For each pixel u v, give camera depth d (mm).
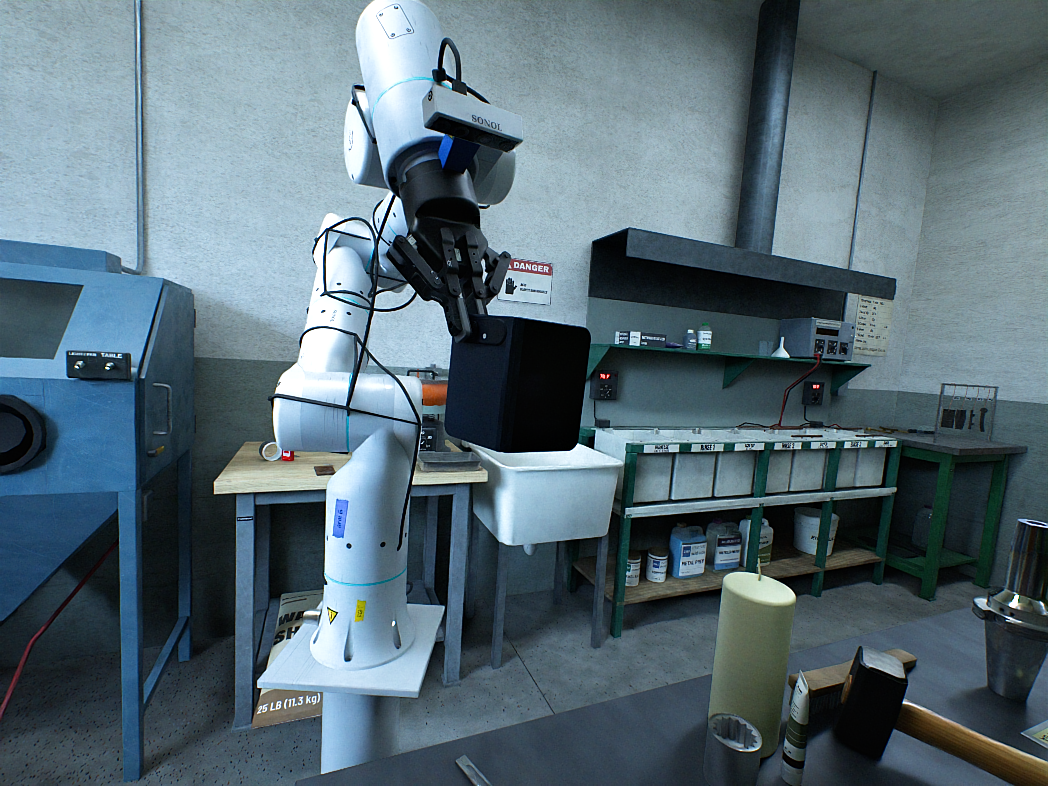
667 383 2779
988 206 3171
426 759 465
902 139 3340
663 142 2610
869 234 3323
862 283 2843
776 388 3120
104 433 1258
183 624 1816
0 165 1628
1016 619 594
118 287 1409
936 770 492
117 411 1263
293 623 1741
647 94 2539
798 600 2722
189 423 1750
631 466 2158
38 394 1198
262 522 1984
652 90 2547
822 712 565
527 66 2277
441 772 452
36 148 1658
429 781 442
